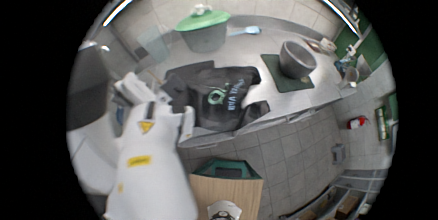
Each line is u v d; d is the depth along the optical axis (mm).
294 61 265
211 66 388
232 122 321
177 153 1127
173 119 137
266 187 1002
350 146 842
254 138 1186
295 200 897
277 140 1173
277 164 1086
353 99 752
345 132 1004
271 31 501
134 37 276
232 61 397
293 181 1000
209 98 312
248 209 375
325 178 942
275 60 397
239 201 393
